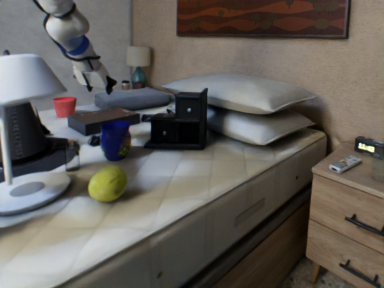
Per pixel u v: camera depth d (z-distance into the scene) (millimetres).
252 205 826
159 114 1041
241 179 798
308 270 1102
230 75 1298
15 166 757
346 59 1240
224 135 1162
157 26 2339
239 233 789
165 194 682
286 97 1061
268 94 1005
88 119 1134
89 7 2339
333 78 1289
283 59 1475
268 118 1091
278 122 1085
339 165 941
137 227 554
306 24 1337
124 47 2637
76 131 1108
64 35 683
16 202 577
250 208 817
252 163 895
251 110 981
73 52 743
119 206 619
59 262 446
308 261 1151
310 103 1381
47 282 413
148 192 686
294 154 1031
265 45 1552
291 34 1399
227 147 1027
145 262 537
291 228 1044
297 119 1165
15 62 557
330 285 1030
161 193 686
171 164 857
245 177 812
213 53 1860
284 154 998
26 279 408
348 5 1191
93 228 538
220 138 1122
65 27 678
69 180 687
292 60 1437
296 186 1060
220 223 714
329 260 931
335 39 1269
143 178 757
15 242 482
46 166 781
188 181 755
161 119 980
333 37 1244
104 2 2436
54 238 501
